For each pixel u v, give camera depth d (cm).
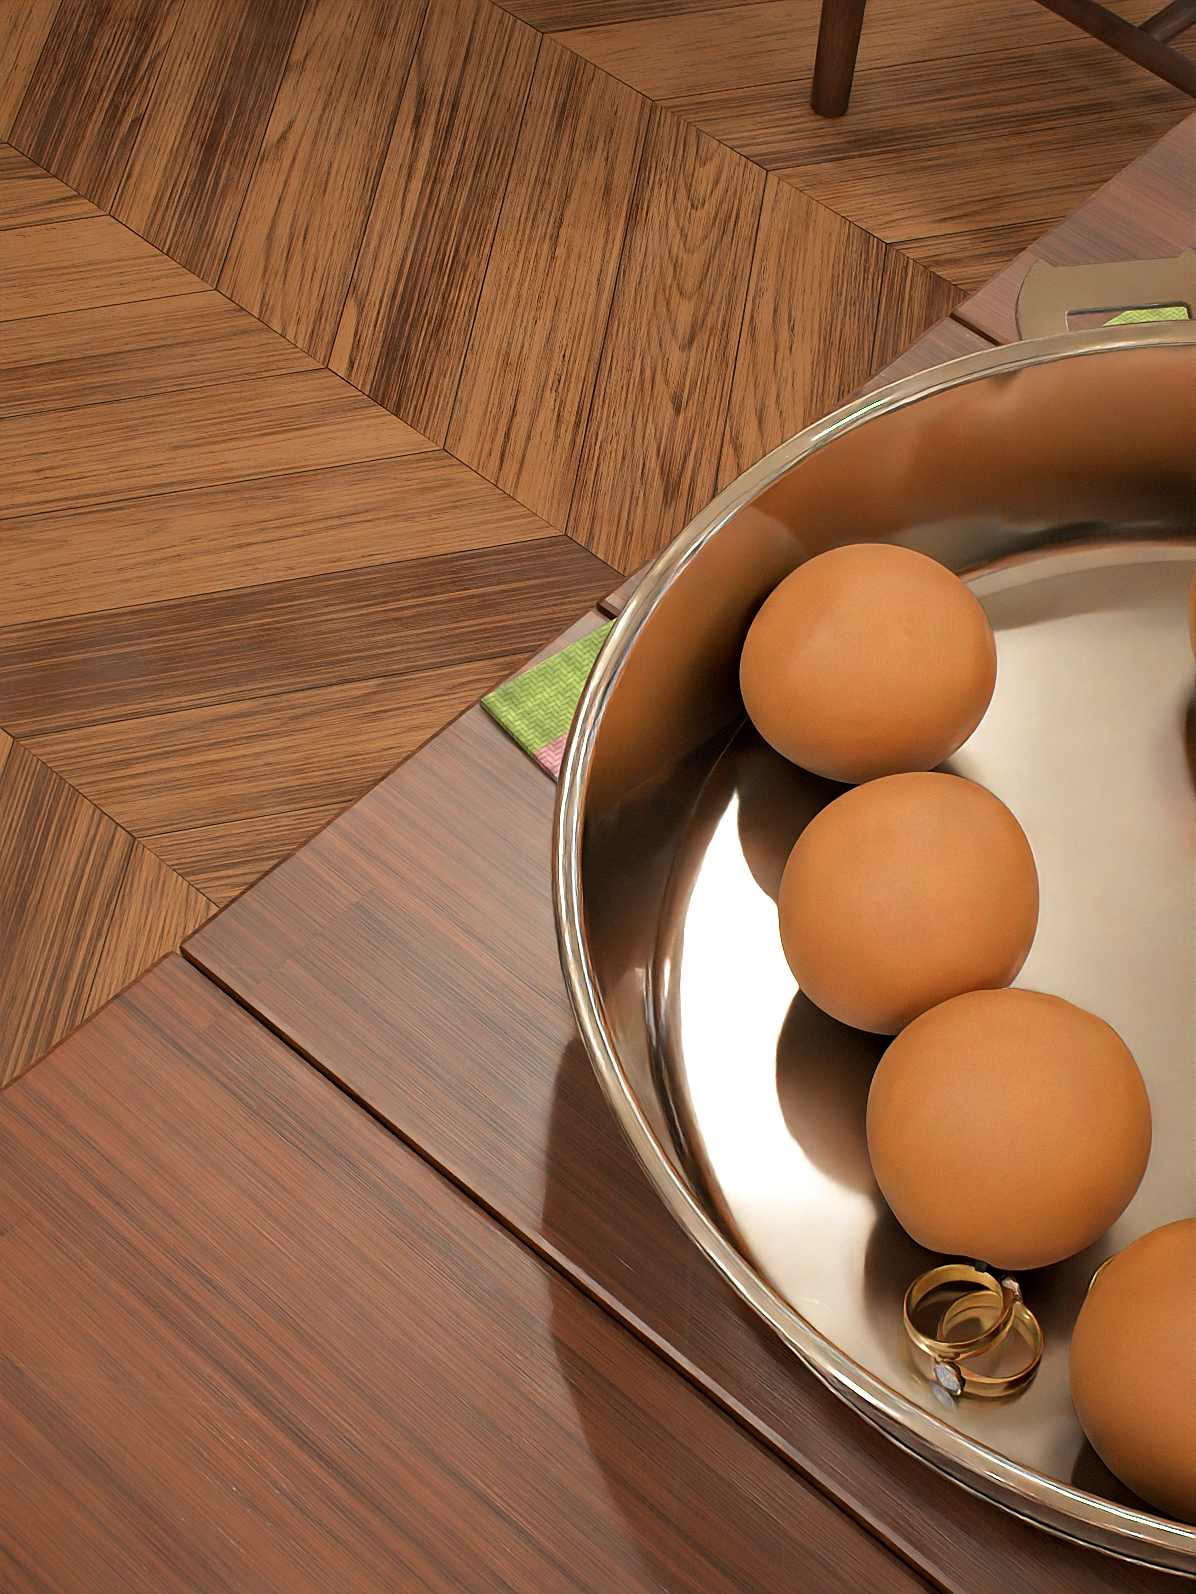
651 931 59.9
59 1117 58.6
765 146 185.6
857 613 58.9
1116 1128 53.2
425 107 187.7
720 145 185.6
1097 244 73.4
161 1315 56.1
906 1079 53.6
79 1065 59.3
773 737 60.5
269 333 175.8
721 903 60.9
